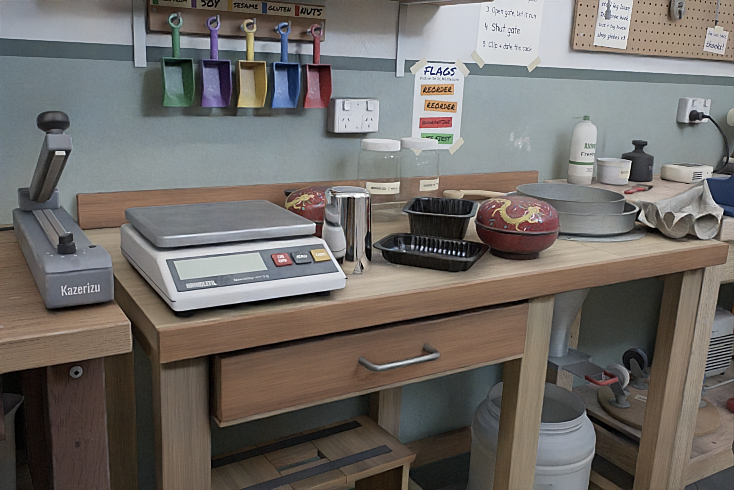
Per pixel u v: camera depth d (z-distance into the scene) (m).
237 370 0.951
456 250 1.279
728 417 2.030
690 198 1.572
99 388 0.914
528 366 1.300
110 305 0.891
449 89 1.734
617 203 1.499
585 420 1.671
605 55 1.991
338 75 1.571
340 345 1.030
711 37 2.177
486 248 1.228
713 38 2.183
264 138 1.514
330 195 1.122
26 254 1.011
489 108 1.817
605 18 1.887
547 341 1.311
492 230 1.248
